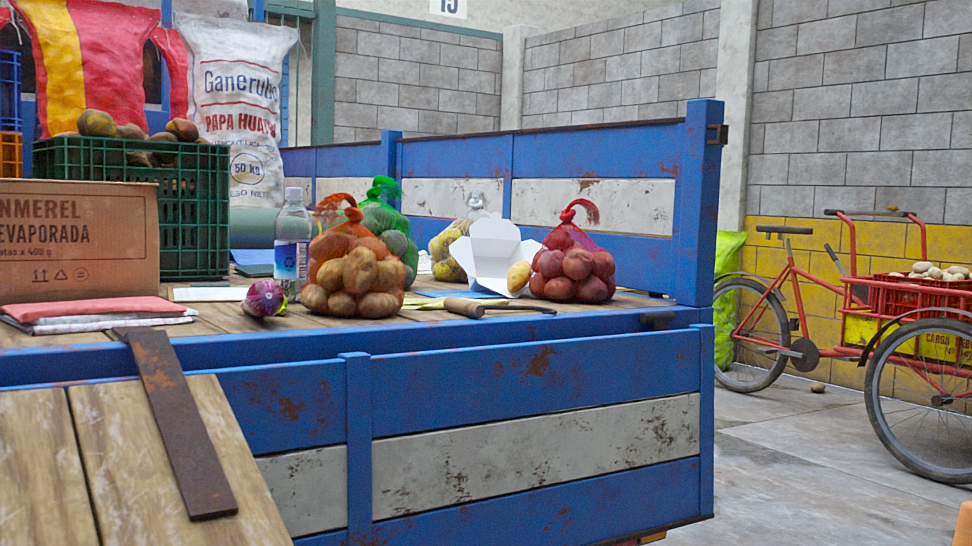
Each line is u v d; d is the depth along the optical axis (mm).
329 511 1237
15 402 959
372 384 1270
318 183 3482
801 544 2668
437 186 2669
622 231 1961
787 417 4256
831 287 4256
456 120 7562
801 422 4168
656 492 1612
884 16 4732
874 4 4780
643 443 1590
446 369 1342
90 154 1744
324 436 1229
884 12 4732
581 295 1733
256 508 906
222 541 853
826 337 5087
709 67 5796
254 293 1285
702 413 1672
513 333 1484
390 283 1461
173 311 1309
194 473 918
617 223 1975
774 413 4328
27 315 1186
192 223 1883
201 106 3244
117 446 937
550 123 7288
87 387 1014
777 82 5337
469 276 1889
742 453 3617
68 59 2936
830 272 5054
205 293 1656
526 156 2268
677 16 6037
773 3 5353
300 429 1209
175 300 1546
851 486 3239
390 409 1289
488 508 1395
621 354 1552
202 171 1885
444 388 1341
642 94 6344
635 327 1648
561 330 1544
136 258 1461
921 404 4607
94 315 1241
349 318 1437
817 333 5138
